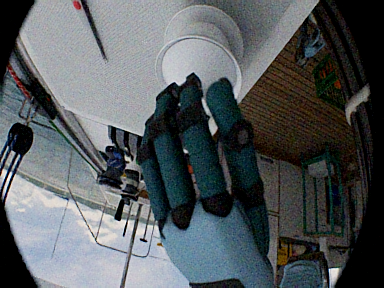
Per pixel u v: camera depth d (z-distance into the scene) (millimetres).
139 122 451
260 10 170
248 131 82
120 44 251
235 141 80
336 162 1810
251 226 86
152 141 96
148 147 100
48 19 229
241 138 81
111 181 802
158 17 205
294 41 1014
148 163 100
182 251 86
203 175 80
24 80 383
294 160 2315
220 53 154
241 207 83
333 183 2432
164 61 177
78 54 285
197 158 81
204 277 87
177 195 85
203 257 82
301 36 842
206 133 82
